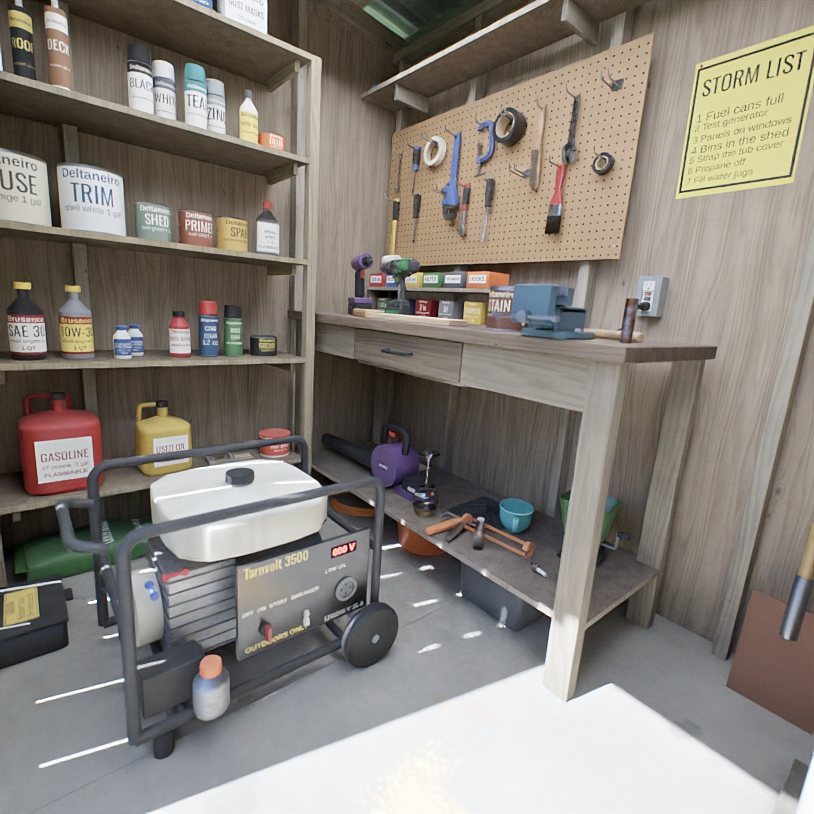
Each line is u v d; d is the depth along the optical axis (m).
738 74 1.245
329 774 0.940
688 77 1.336
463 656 1.285
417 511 1.649
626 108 1.394
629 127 1.392
